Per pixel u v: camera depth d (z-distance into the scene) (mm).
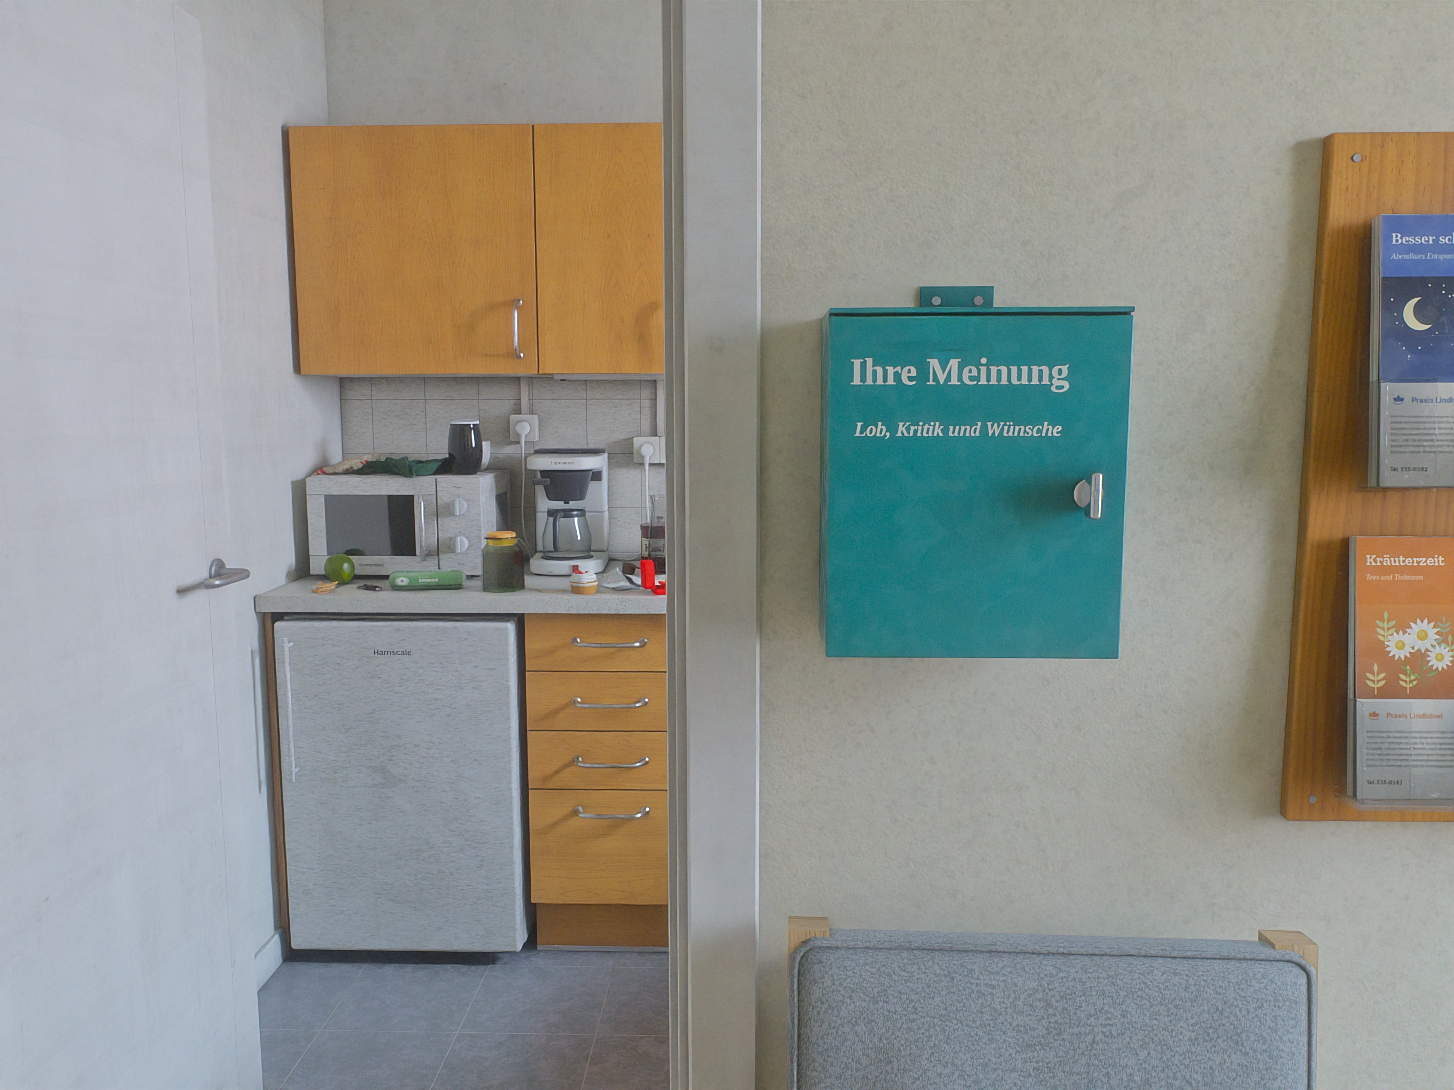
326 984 2704
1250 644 972
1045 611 864
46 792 1600
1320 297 919
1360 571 926
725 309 935
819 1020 942
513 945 2765
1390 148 901
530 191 2811
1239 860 997
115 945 1765
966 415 846
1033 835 1000
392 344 2871
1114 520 853
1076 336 836
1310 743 965
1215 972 922
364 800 2729
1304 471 945
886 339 841
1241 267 932
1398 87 910
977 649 869
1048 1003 930
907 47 918
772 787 1003
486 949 2769
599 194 2806
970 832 1001
